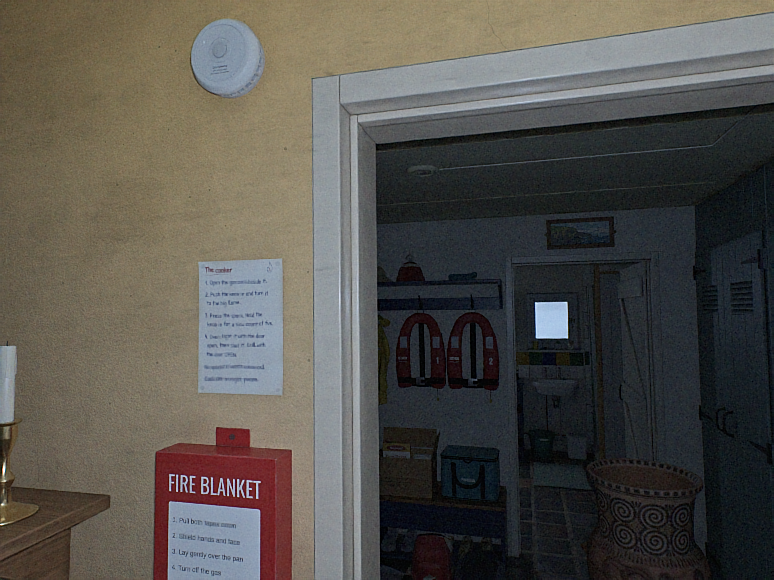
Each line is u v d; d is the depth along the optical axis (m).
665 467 2.500
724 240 2.785
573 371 5.976
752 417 2.456
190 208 0.842
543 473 5.159
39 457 0.900
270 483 0.729
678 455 3.226
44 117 0.927
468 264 3.609
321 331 0.774
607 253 3.378
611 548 2.274
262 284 0.800
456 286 3.625
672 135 1.923
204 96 0.843
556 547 3.586
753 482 2.468
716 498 2.959
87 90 0.904
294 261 0.790
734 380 2.653
